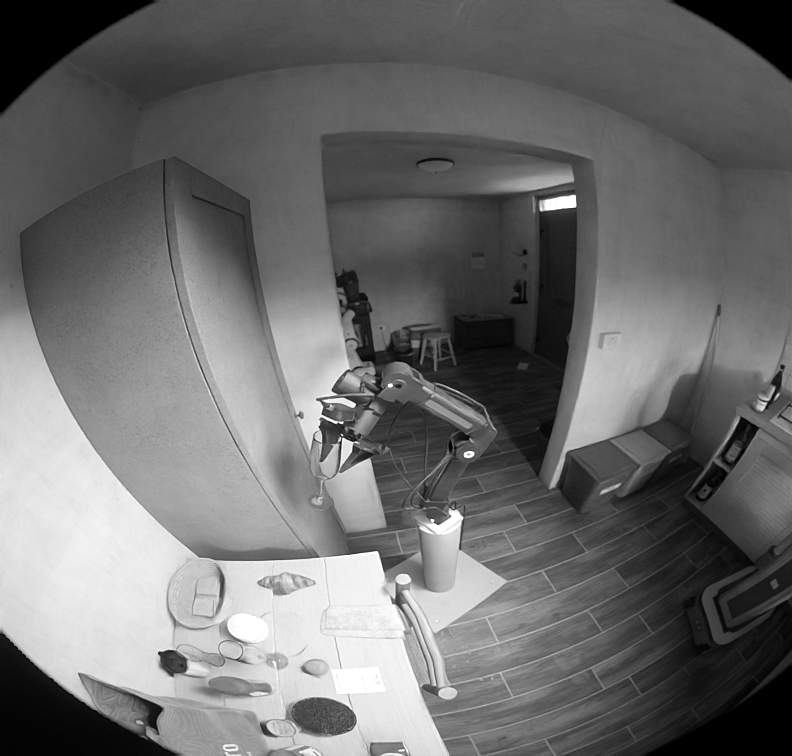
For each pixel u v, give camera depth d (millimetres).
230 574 608
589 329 1231
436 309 4356
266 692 233
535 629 852
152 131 470
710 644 333
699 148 763
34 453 267
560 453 1600
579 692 434
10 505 154
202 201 424
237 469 563
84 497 367
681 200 982
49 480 284
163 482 539
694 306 1324
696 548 1005
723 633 329
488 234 3956
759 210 787
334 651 415
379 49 433
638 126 751
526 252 3513
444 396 628
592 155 823
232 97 497
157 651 250
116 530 422
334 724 172
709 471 1212
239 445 539
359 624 495
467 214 3759
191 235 388
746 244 1003
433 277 4116
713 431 1536
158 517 588
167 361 429
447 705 497
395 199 3474
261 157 659
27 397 279
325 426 610
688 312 1330
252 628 404
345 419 543
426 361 3966
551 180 2310
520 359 3862
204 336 444
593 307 1175
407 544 1442
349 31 308
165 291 377
